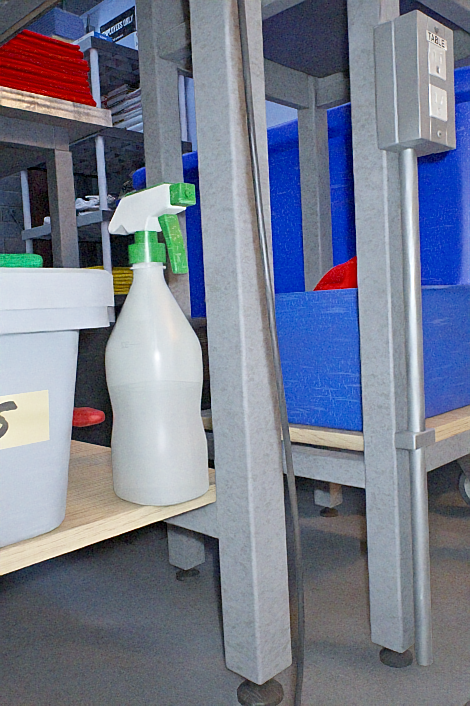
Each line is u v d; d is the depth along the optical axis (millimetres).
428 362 803
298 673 511
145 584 925
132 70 3586
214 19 575
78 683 684
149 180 897
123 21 4075
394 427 655
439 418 814
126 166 4041
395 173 648
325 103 1103
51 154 1605
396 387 655
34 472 493
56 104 1512
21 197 4202
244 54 455
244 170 584
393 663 683
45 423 494
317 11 827
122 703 645
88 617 833
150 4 864
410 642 682
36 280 451
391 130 609
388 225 641
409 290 640
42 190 4146
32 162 1718
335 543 1047
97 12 4268
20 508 488
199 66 594
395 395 654
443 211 1065
